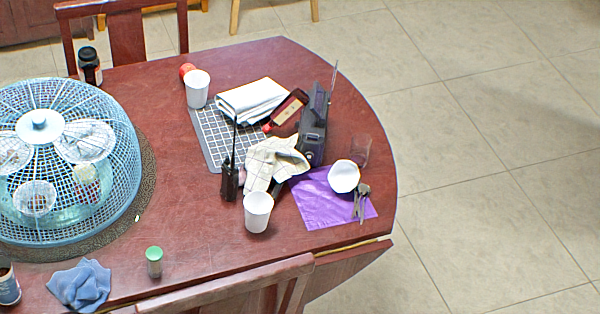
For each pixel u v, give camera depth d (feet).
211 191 6.535
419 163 10.225
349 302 8.810
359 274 9.061
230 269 6.025
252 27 12.028
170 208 6.408
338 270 6.369
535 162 10.273
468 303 8.828
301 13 12.281
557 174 10.139
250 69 7.556
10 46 11.631
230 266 6.041
